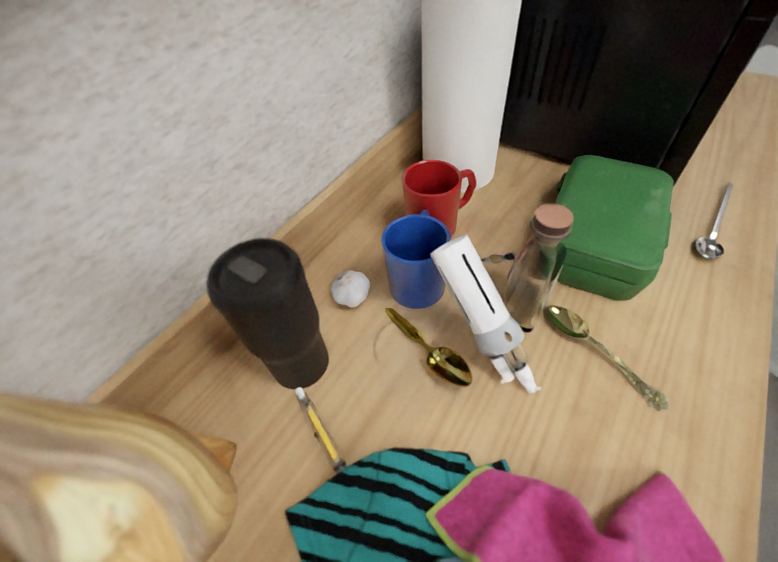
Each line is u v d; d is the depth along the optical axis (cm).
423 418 42.0
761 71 113.7
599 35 52.9
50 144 28.0
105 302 35.8
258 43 38.7
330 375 45.8
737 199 60.6
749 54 46.2
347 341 48.6
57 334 33.3
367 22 50.6
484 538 31.1
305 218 52.2
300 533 35.6
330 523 35.9
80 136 29.3
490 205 63.1
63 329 33.6
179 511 27.1
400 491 35.6
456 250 39.8
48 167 28.4
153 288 39.4
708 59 48.5
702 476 37.0
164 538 26.0
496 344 40.8
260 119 42.4
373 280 54.6
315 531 35.7
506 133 70.0
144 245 36.8
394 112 64.2
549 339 47.1
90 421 23.7
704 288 50.5
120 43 29.2
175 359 42.7
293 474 39.2
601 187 52.9
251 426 42.5
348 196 58.7
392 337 48.6
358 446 40.6
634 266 44.8
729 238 55.7
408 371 45.6
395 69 59.8
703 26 46.7
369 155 60.0
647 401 41.6
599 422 40.7
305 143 49.6
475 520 33.8
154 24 30.5
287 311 33.7
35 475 20.0
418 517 34.7
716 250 54.0
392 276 47.7
